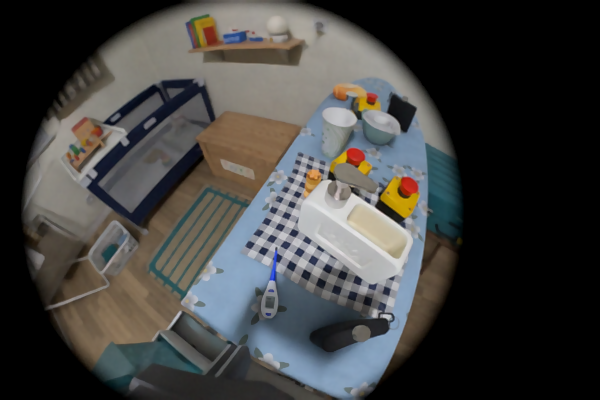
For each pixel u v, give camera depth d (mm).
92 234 1638
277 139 1187
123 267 1380
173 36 1050
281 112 1244
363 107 466
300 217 315
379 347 226
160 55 1273
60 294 1336
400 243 226
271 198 411
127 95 1388
